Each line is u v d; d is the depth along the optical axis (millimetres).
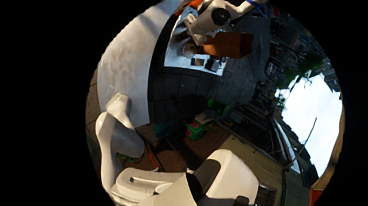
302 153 2522
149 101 759
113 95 156
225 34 225
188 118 1668
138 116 397
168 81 850
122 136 119
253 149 1880
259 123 3880
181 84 1058
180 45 306
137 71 243
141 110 404
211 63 590
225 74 1866
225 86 2248
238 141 1999
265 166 1425
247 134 9437
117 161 87
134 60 180
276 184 964
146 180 58
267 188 962
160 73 687
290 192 658
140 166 649
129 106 265
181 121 1425
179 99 1194
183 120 1424
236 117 4426
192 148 1375
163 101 954
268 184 984
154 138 1093
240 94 4178
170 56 315
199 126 1488
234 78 2434
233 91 3027
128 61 147
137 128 732
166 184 57
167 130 1245
